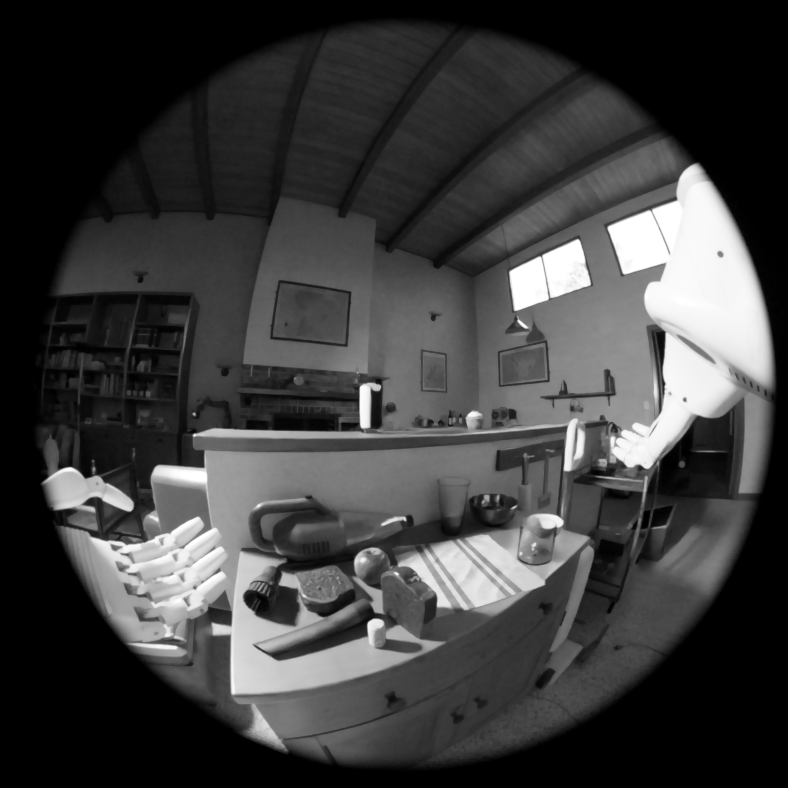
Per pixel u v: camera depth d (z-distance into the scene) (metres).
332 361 3.312
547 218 3.283
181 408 2.543
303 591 0.322
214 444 0.451
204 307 2.922
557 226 3.415
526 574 0.396
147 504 1.599
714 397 0.095
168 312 2.615
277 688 0.141
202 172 1.892
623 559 0.963
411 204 3.398
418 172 2.722
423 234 4.187
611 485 0.954
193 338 2.822
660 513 1.361
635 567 1.030
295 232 3.086
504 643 0.334
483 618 0.294
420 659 0.226
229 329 3.126
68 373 1.597
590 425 1.348
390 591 0.309
